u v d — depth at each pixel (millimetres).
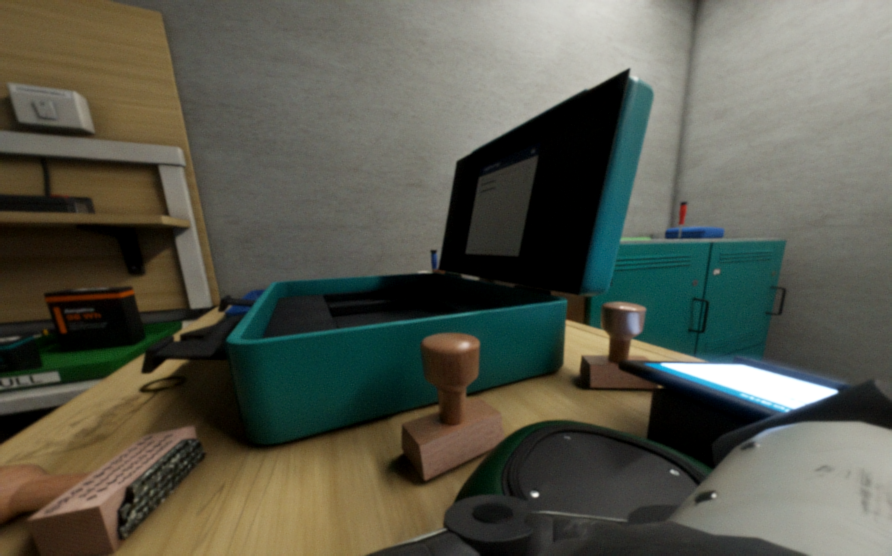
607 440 143
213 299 793
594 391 282
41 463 198
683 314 917
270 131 787
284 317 365
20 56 592
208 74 718
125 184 685
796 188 1130
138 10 645
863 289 1018
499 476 120
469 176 552
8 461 200
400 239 980
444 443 181
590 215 310
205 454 195
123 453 171
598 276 319
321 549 140
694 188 1428
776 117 1156
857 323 1038
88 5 615
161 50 670
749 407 153
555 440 143
